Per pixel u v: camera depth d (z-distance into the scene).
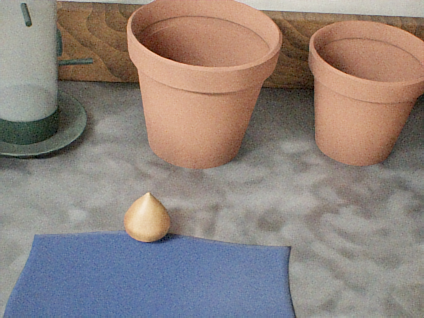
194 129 0.846
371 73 0.940
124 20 0.947
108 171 0.868
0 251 0.769
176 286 0.755
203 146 0.862
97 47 0.964
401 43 0.919
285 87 1.013
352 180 0.892
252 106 0.865
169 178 0.868
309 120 0.968
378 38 0.928
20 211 0.811
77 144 0.897
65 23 0.944
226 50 0.910
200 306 0.739
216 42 0.910
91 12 0.939
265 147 0.922
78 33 0.952
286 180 0.883
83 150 0.890
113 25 0.950
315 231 0.827
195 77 0.795
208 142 0.859
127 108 0.954
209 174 0.879
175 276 0.764
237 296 0.752
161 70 0.802
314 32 0.974
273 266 0.785
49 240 0.784
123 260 0.773
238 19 0.898
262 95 0.998
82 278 0.752
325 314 0.746
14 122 0.866
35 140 0.883
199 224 0.820
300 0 0.977
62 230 0.797
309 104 0.993
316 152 0.924
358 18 0.977
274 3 0.977
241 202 0.850
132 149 0.899
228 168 0.889
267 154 0.913
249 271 0.777
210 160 0.878
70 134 0.902
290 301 0.753
